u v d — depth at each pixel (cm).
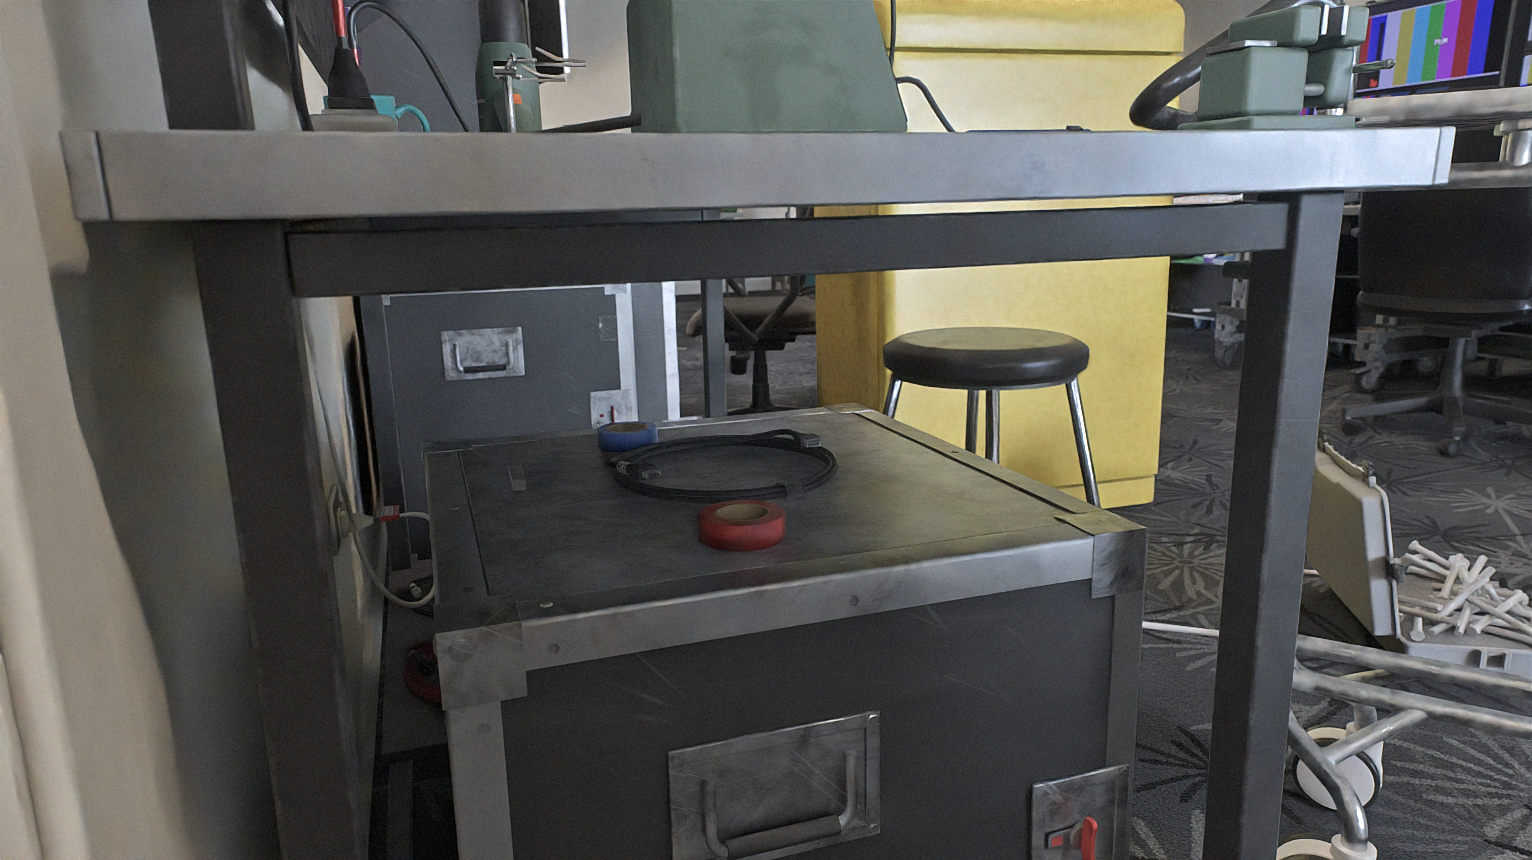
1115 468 273.6
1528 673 178.9
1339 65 69.3
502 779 62.0
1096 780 77.6
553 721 62.5
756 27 54.4
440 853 137.5
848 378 279.3
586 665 62.4
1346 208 425.3
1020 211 57.7
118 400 50.1
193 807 56.6
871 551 70.8
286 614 48.5
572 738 63.1
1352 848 115.4
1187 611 209.9
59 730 35.3
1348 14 67.7
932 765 72.7
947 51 240.2
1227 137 56.5
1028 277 253.9
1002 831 76.1
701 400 441.6
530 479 91.5
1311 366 66.1
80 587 37.9
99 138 39.6
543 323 200.3
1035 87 244.5
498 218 178.5
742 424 111.9
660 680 64.3
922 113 236.7
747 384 477.3
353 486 188.7
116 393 49.9
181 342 64.5
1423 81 502.2
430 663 140.2
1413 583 208.3
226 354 45.3
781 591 65.6
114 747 39.9
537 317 199.7
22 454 33.8
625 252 50.7
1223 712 73.5
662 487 83.7
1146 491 278.4
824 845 70.6
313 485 47.7
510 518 80.3
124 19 59.7
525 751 62.3
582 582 66.4
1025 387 154.4
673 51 53.4
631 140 46.0
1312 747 120.5
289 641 48.8
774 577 66.3
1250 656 70.5
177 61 42.8
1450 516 266.4
